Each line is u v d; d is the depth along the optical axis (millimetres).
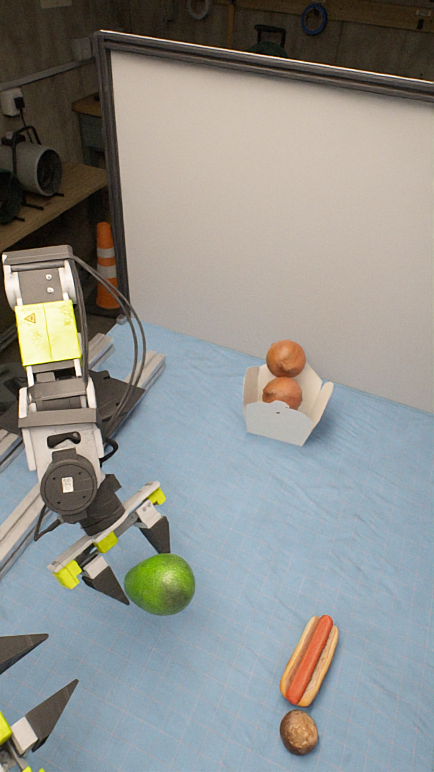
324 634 697
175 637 717
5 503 857
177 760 614
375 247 889
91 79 2489
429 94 702
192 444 972
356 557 821
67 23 2226
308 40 2357
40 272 613
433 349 970
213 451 963
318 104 781
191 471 926
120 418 948
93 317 2631
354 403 1078
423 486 931
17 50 2027
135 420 1008
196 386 1088
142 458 941
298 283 998
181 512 863
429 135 747
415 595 780
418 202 813
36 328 589
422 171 782
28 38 2057
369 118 765
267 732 640
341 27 2274
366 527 862
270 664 698
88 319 2616
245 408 954
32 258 610
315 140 816
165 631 722
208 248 1031
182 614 740
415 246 859
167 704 657
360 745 636
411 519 878
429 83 702
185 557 805
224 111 845
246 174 899
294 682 649
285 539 837
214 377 1112
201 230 1011
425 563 820
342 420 1040
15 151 1962
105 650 699
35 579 766
